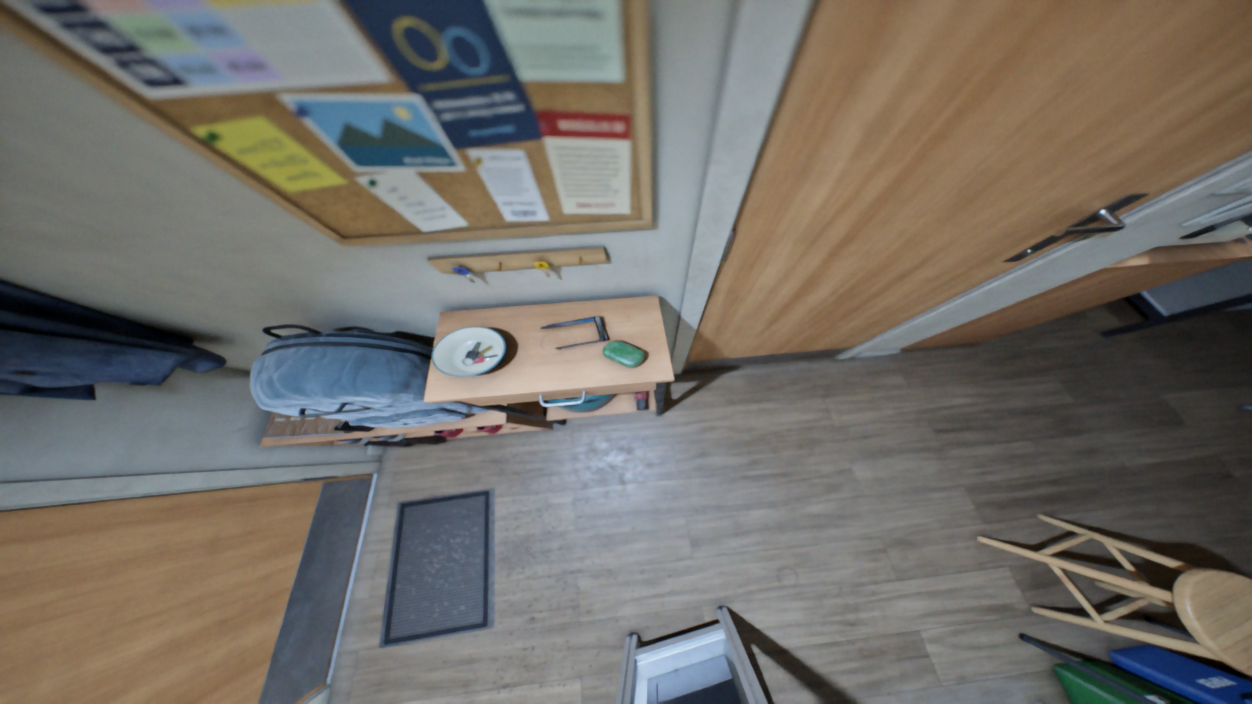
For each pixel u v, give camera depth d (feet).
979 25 0.909
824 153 1.281
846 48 0.932
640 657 3.064
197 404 2.643
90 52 0.757
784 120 1.129
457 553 3.793
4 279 1.504
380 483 4.152
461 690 3.271
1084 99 1.163
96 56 0.765
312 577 3.288
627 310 2.177
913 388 4.819
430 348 2.407
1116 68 1.066
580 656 3.399
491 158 1.118
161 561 2.336
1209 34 0.992
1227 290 4.791
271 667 2.858
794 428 4.527
